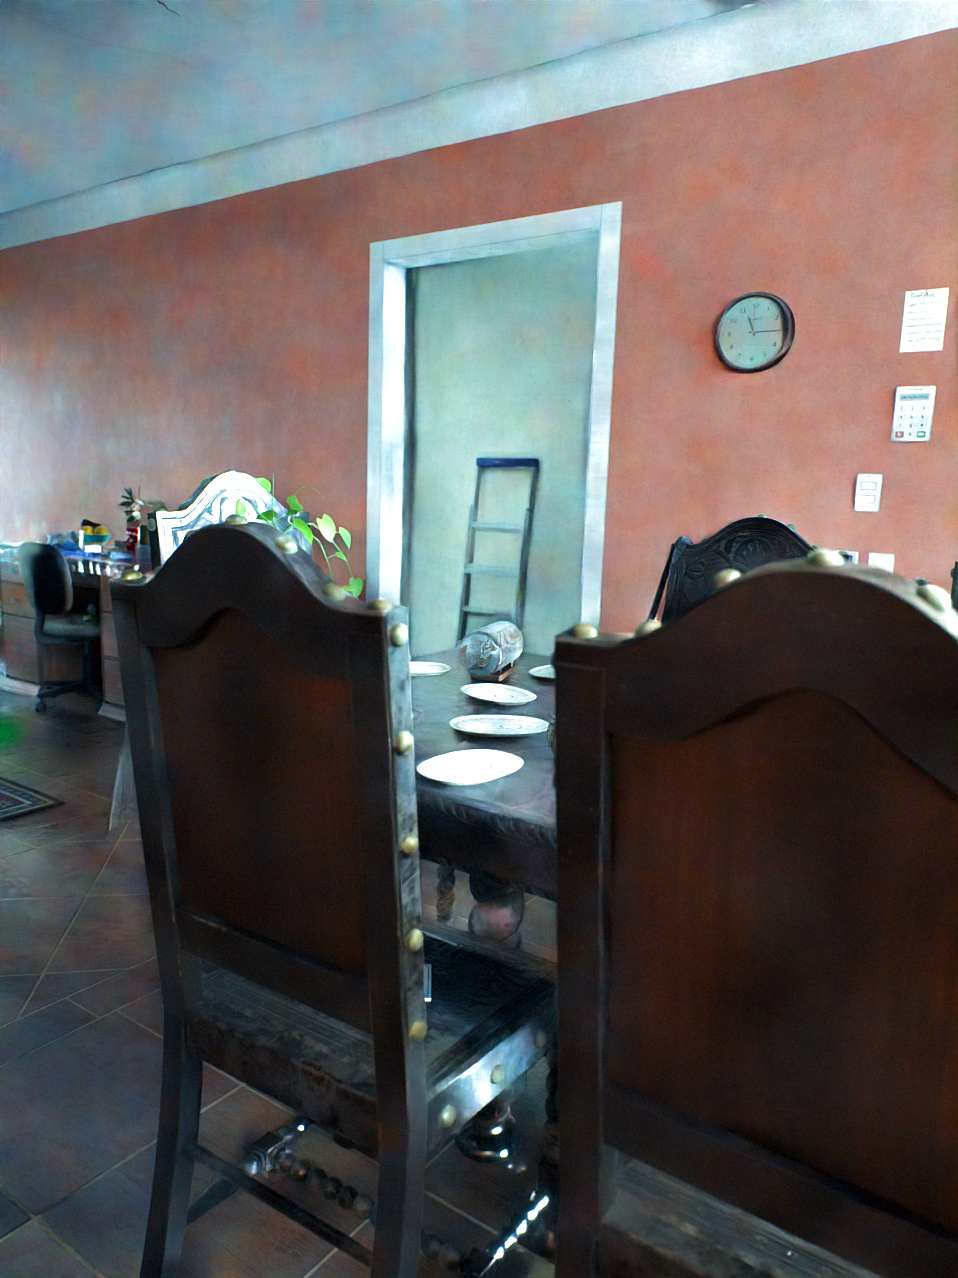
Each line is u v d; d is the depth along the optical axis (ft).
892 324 9.358
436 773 4.171
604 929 2.716
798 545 7.072
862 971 2.319
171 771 3.823
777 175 9.830
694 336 10.557
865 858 2.251
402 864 3.165
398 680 3.024
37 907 8.262
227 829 3.702
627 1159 3.213
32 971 7.193
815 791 2.287
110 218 16.437
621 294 11.011
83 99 12.767
